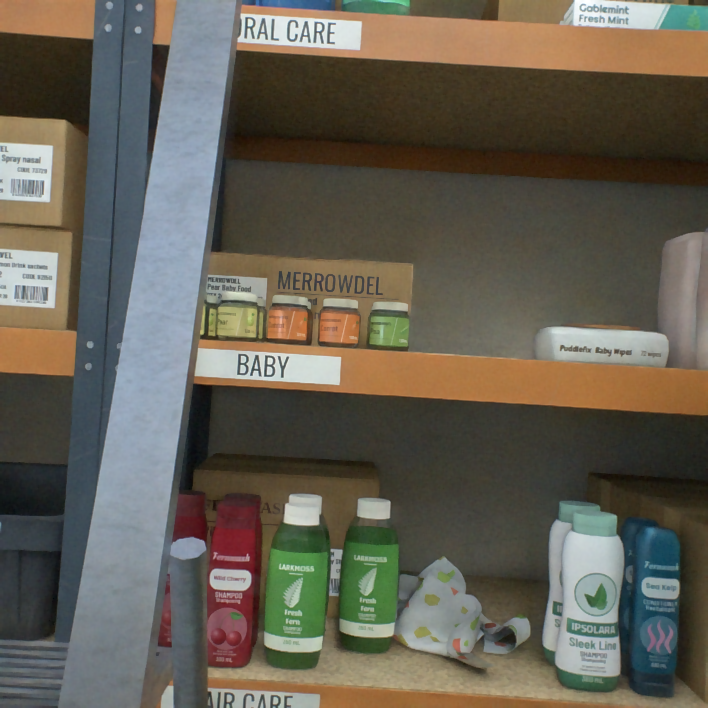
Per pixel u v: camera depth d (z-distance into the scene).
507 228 1.375
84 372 0.868
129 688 0.344
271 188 1.375
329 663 0.931
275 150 1.362
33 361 0.872
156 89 1.149
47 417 1.371
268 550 1.087
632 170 1.362
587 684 0.899
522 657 0.991
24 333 0.872
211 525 1.085
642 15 0.902
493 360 0.873
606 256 1.375
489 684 0.901
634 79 0.999
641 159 1.363
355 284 1.087
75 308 0.927
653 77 0.990
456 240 1.375
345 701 0.870
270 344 0.873
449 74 1.016
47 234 0.901
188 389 0.398
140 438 0.381
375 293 1.088
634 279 1.375
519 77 1.013
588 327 1.032
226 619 0.897
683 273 1.050
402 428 1.372
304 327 0.911
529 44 0.875
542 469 1.372
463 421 1.373
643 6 0.902
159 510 0.370
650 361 1.022
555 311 1.374
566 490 1.372
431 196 1.375
